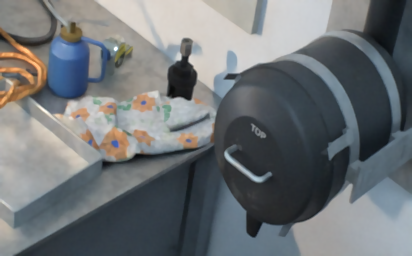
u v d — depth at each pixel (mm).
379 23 1498
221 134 1428
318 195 1370
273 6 1750
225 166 1439
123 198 1713
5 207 1519
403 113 1496
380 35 1507
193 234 1989
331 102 1376
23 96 1730
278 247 1925
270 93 1350
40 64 1873
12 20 1996
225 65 1885
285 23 1741
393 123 1472
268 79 1371
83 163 1676
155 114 1793
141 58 1968
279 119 1341
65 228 1557
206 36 1900
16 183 1605
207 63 1920
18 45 1909
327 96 1377
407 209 1659
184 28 1939
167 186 1884
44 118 1727
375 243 1735
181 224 2129
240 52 1845
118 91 1865
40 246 1584
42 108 1721
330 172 1361
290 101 1341
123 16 2067
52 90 1821
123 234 1838
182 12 1930
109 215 1772
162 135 1765
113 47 1872
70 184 1604
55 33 1985
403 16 1543
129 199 1800
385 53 1493
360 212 1741
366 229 1742
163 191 1881
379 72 1461
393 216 1687
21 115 1749
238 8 1784
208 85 1936
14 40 1913
